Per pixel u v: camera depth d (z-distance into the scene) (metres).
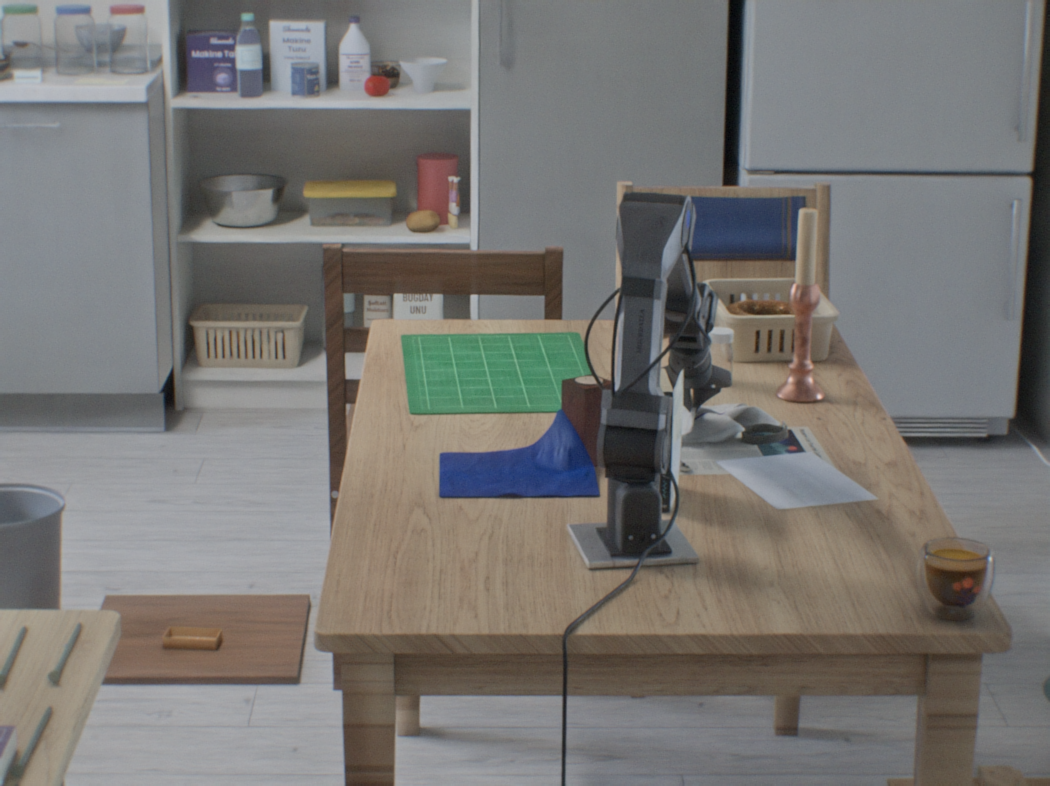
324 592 2.641
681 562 2.740
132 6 5.519
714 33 5.374
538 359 3.613
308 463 5.476
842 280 5.454
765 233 4.385
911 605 2.618
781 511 2.930
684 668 2.597
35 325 5.552
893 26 5.277
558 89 5.407
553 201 5.486
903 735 4.021
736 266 4.394
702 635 2.531
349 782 2.609
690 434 3.225
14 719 2.270
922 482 3.048
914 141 5.358
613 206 5.492
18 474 5.373
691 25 5.368
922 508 2.946
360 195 5.830
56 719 2.271
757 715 4.099
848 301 5.469
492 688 2.600
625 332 2.727
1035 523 5.108
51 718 2.273
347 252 3.914
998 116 5.344
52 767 2.166
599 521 2.887
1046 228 5.698
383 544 2.798
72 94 5.358
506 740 3.989
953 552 2.601
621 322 2.730
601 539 2.787
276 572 4.769
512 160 5.455
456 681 2.596
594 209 5.494
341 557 2.753
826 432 3.261
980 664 2.580
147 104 5.399
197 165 6.023
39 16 5.926
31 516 4.425
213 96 5.722
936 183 5.388
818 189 4.374
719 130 5.443
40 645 2.454
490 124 5.428
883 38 5.285
